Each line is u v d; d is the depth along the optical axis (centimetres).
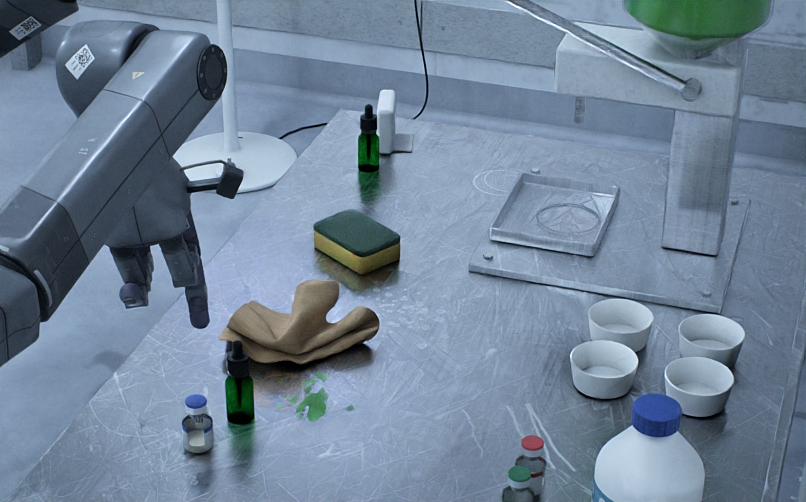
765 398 166.2
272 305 181.6
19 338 114.2
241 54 439.6
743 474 154.9
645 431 123.6
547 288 185.3
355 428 161.1
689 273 186.2
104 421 161.8
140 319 339.5
